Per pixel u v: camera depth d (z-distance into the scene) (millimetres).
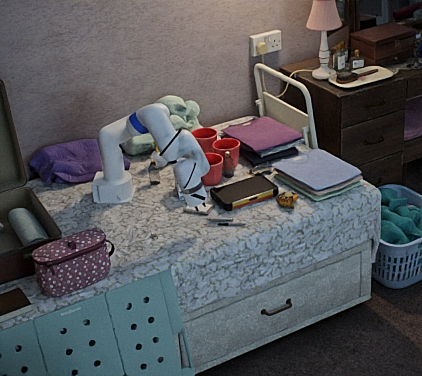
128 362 2555
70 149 3195
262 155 3127
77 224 2854
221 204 2862
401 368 2882
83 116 3250
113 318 2512
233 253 2680
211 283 2692
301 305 2988
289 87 3606
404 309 3179
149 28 3240
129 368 2560
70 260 2428
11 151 2894
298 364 2941
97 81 3219
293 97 3601
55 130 3214
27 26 2991
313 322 3060
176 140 2654
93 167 3146
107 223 2844
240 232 2724
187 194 2688
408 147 3601
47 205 2992
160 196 2990
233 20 3419
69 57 3121
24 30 2991
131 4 3161
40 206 2765
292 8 3543
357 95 3298
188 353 2638
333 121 3376
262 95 3575
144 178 3126
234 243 2687
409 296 3250
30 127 3156
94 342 2543
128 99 3320
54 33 3053
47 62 3084
